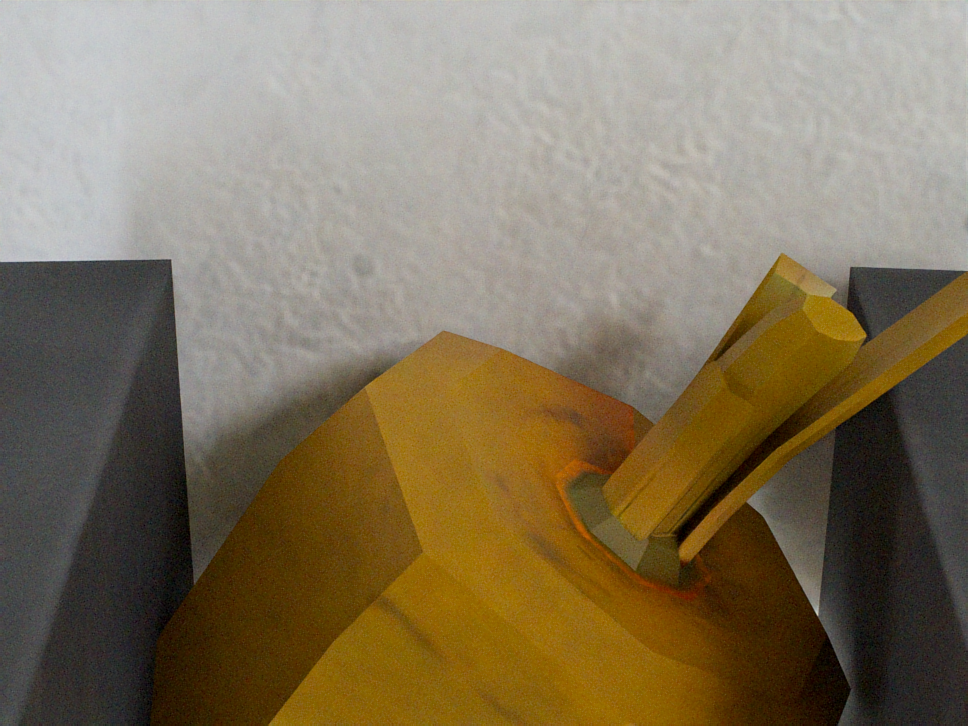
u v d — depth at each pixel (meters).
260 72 0.119
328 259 0.123
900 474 0.102
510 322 0.124
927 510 0.096
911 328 0.106
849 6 0.116
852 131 0.119
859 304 0.115
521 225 0.122
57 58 0.119
